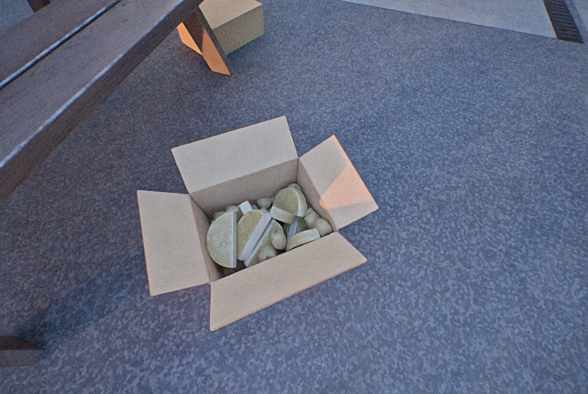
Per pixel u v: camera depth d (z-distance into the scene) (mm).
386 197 771
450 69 1091
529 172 827
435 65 1103
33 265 653
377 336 587
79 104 365
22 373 541
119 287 630
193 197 580
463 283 649
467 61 1121
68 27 442
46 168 803
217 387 535
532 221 739
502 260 680
